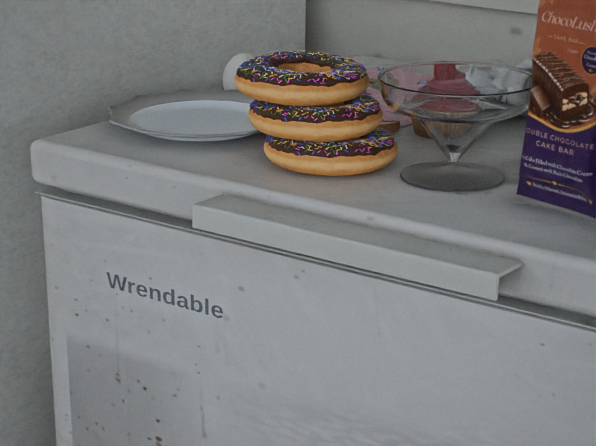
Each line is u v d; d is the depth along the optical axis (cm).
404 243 110.4
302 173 123.5
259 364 125.5
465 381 113.6
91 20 146.3
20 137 143.4
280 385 124.9
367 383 119.3
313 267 118.4
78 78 147.2
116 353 135.4
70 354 139.1
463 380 113.7
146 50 153.6
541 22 110.9
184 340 129.7
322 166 121.2
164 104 140.6
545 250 106.3
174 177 123.8
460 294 111.7
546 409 110.2
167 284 128.5
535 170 114.9
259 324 123.9
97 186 129.3
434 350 114.3
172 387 132.7
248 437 129.3
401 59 173.6
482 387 112.9
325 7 177.9
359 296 116.7
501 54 166.1
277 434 127.1
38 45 141.8
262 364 125.3
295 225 114.0
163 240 126.9
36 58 142.1
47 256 136.4
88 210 131.0
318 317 119.9
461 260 107.0
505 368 111.0
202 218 118.7
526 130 114.6
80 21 145.2
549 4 110.7
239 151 129.5
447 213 113.8
